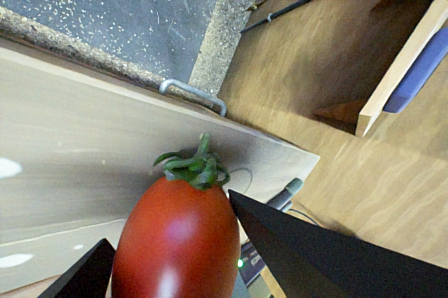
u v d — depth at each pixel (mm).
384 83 157
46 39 433
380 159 255
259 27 694
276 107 520
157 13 576
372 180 259
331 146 338
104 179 53
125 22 532
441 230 180
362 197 267
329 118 353
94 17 474
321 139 363
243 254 272
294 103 455
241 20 811
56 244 54
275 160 148
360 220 262
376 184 253
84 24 468
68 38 464
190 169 58
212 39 778
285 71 508
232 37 838
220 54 854
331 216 308
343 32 349
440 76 204
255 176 138
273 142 123
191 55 758
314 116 390
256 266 258
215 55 840
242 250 281
